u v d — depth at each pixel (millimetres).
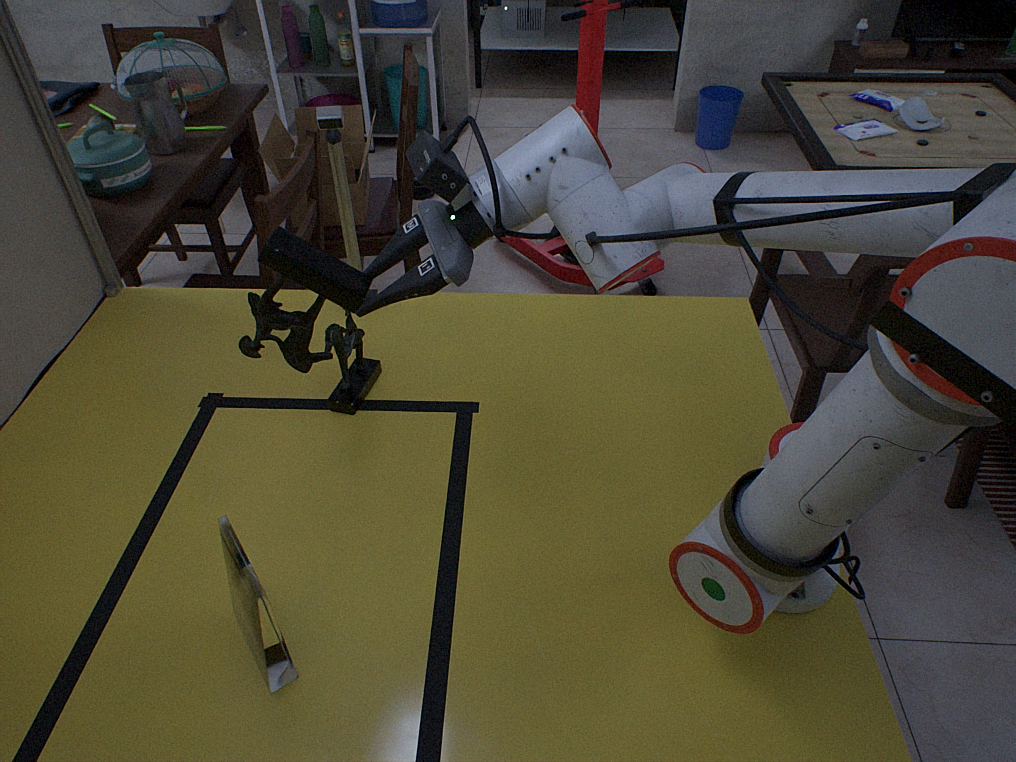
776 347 2572
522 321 1427
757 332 1391
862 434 583
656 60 4893
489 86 4563
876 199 606
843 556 798
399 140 2459
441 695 868
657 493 1097
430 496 1098
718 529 769
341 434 1200
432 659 902
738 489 773
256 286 2043
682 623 935
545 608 954
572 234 783
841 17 3599
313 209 1854
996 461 2148
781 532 701
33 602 970
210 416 1236
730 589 775
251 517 1073
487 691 871
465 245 795
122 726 846
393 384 1292
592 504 1083
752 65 3769
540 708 855
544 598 965
